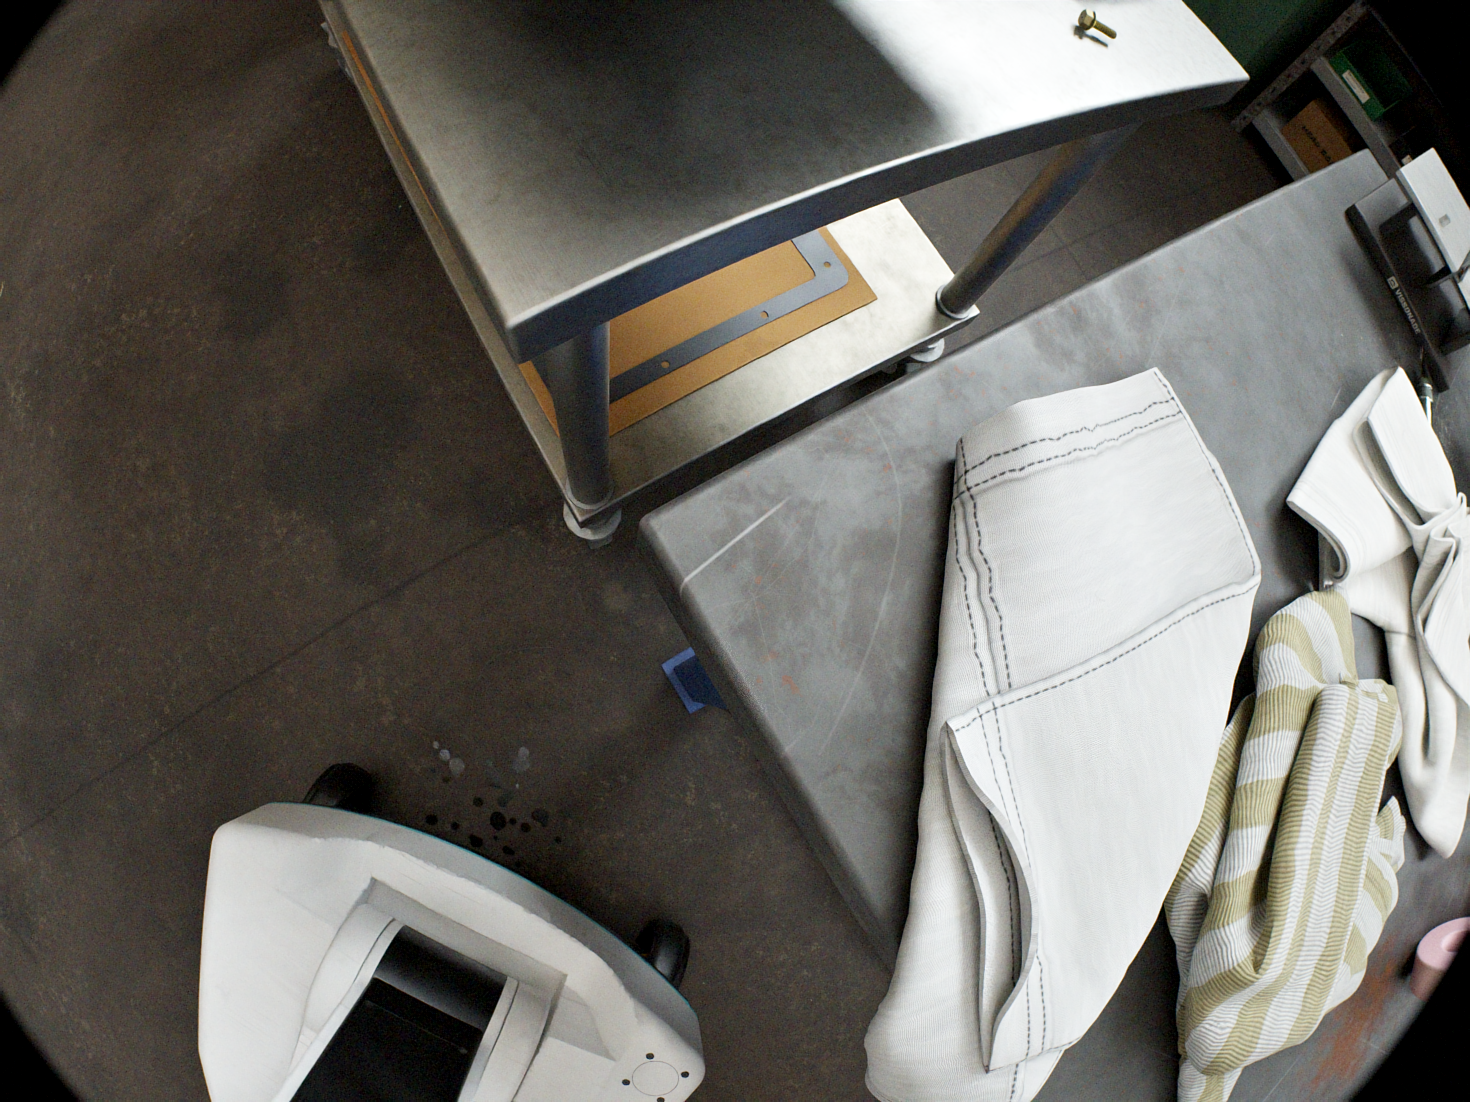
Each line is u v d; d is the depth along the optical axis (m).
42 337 1.011
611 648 1.064
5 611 0.920
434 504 1.066
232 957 0.582
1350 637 0.245
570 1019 0.644
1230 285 0.277
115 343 1.034
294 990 0.587
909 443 0.240
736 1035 0.982
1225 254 0.280
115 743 0.926
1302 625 0.230
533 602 1.061
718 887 1.022
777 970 1.008
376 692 1.010
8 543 0.941
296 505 1.038
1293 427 0.268
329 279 1.103
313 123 1.151
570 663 1.053
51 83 1.100
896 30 0.351
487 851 0.991
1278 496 0.260
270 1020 0.574
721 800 1.045
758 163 0.321
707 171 0.317
